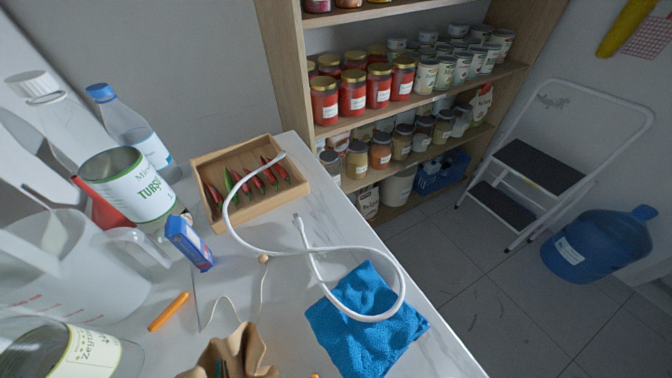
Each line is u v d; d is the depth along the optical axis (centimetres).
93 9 57.8
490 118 139.2
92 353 24.5
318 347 31.9
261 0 64.9
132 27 63.0
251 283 38.0
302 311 35.0
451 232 147.7
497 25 118.3
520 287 124.2
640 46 91.8
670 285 122.5
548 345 106.7
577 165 123.3
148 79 71.5
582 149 119.0
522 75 117.1
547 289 123.3
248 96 89.3
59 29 57.2
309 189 51.8
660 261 109.9
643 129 82.2
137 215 36.7
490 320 114.0
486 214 156.6
